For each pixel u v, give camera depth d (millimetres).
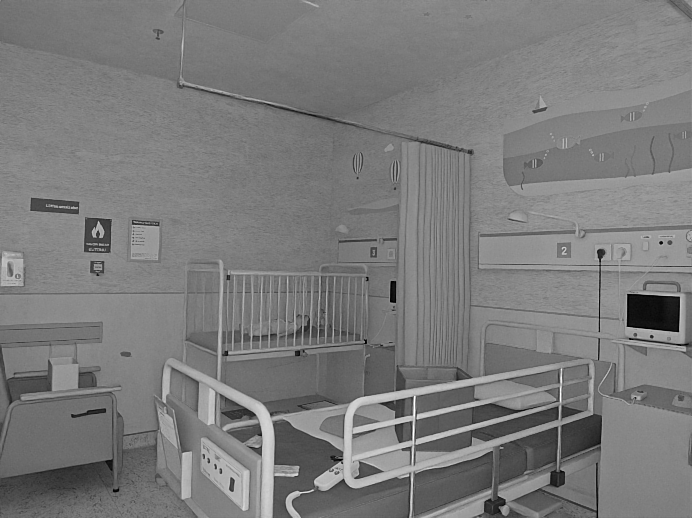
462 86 3510
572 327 2808
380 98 4182
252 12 2769
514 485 1953
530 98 3069
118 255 3640
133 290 3703
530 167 3057
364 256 4222
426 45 3153
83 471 3232
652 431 2039
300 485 1608
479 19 2796
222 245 4119
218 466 1474
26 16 2850
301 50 3281
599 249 2591
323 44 3182
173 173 3877
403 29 2948
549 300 2929
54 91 3382
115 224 3627
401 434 1943
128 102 3674
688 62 2363
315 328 4333
